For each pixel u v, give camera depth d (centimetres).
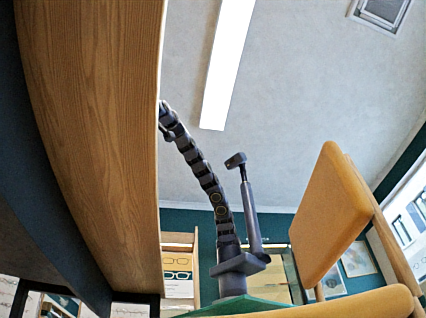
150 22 25.6
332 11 197.5
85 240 55.1
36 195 32.5
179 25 190.2
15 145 25.9
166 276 268.3
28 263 47.1
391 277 330.7
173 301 252.5
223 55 213.7
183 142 81.0
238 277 81.3
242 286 79.6
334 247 50.5
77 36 24.5
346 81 252.8
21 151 27.5
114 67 28.6
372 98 272.6
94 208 47.0
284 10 193.7
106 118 33.5
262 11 192.3
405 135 324.4
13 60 22.2
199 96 242.7
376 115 291.7
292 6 191.7
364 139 318.3
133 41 26.8
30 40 22.8
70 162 37.8
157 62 29.4
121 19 24.5
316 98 264.0
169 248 290.6
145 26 25.8
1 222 34.9
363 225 43.2
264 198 374.2
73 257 47.4
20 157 27.4
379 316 25.9
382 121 300.0
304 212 67.1
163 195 337.3
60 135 33.7
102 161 39.0
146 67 29.6
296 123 284.6
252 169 327.0
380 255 361.8
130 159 39.7
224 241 92.6
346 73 245.8
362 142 321.7
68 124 32.7
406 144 330.9
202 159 86.0
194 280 263.4
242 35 202.9
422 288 272.4
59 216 41.2
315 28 208.3
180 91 235.2
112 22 24.5
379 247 366.9
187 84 231.3
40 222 33.7
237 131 280.7
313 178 61.1
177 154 290.5
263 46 215.8
